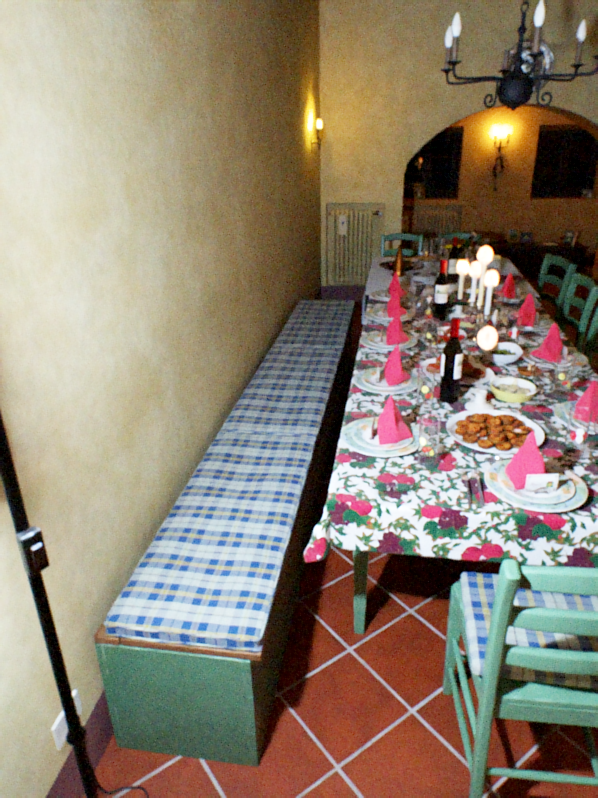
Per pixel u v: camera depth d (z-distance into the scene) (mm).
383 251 5216
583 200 7261
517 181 7290
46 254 1364
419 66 5404
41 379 1366
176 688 1635
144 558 1822
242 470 2299
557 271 7239
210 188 2519
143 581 1720
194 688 1623
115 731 1756
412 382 2348
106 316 1661
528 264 7259
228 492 2142
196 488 2167
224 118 2671
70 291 1471
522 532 1555
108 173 1636
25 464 1321
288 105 4133
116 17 1641
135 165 1799
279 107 3838
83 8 1472
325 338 3744
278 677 1996
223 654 1554
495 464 1745
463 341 2839
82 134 1494
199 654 1572
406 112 5573
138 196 1830
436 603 2302
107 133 1620
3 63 1189
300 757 1744
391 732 1810
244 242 3117
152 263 1957
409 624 2207
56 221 1398
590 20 5067
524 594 1655
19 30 1233
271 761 1734
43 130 1331
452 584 2399
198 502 2081
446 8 5193
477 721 1467
